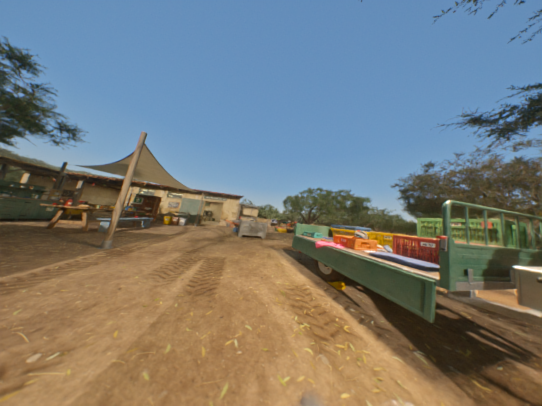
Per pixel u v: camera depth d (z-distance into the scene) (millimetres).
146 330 780
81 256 1734
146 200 6469
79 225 3906
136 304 980
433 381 660
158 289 1188
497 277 862
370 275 1122
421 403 569
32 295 968
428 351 828
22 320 767
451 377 687
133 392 515
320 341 823
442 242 804
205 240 3545
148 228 4628
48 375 540
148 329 788
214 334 798
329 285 1606
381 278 1040
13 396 474
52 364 577
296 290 1412
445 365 749
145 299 1042
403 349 825
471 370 735
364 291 1541
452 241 787
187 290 1216
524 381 704
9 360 577
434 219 1433
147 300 1033
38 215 4007
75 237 2593
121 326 791
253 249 3071
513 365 791
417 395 596
